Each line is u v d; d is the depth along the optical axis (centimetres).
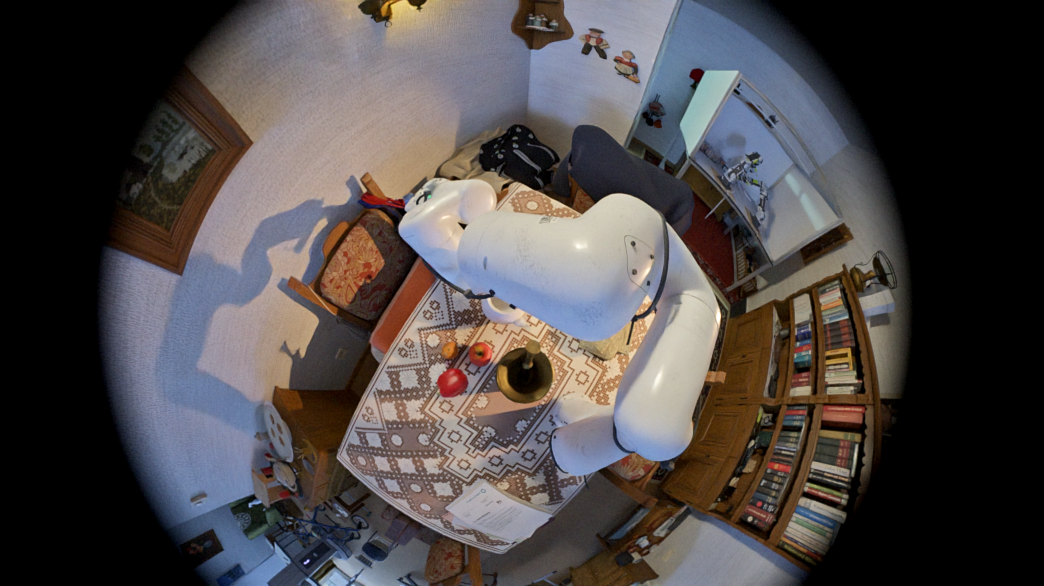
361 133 49.7
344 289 71.0
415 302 94.6
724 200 143.0
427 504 55.7
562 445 28.8
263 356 49.2
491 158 100.5
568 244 14.4
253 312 39.8
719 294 155.0
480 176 104.0
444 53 38.0
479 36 34.7
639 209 15.4
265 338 49.8
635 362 16.7
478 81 70.2
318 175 46.0
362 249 70.5
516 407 66.2
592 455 25.3
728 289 149.6
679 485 88.1
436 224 30.5
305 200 47.3
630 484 50.0
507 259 17.6
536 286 15.9
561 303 14.7
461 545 54.5
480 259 20.0
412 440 62.8
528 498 57.5
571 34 34.4
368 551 55.9
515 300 18.7
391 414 64.7
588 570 63.4
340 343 109.4
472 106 86.0
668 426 11.5
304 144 29.7
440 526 52.2
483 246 19.6
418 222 29.4
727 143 69.4
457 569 34.4
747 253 138.8
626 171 69.9
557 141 145.9
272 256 43.3
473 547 52.9
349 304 77.1
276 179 27.8
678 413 11.6
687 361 13.2
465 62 50.9
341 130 40.2
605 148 68.1
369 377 139.3
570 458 26.4
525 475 60.2
